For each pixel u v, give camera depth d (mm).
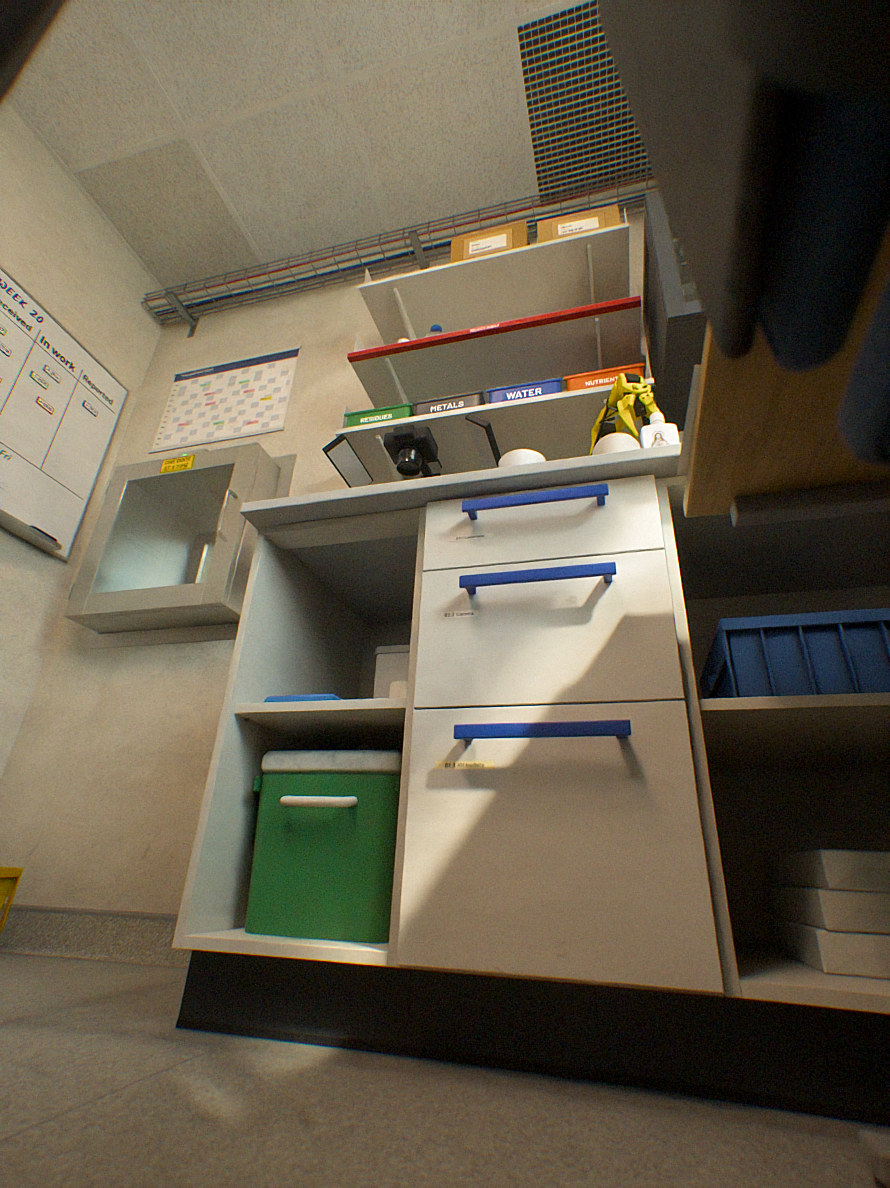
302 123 2103
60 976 1282
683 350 1467
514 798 858
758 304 281
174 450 2324
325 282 2491
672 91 307
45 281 2162
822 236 240
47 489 2079
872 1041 701
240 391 2371
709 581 1396
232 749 1078
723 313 290
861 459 290
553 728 847
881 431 266
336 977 887
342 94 2017
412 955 805
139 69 1990
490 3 1798
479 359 1806
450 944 798
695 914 738
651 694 869
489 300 1985
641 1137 600
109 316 2436
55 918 1596
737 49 156
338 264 2574
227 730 1069
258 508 1199
